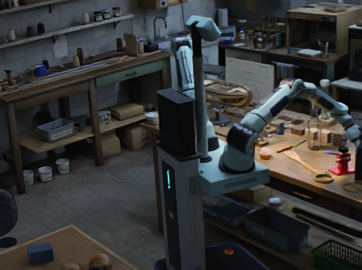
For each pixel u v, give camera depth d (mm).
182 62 3474
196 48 3062
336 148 3461
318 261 3358
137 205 4825
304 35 5672
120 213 4738
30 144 5501
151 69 5705
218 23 6763
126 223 4580
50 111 5937
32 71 5297
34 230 4661
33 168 5787
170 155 3140
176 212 3198
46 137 5469
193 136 3047
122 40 5971
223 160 3067
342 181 3086
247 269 3398
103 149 5766
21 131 5824
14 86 5180
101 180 5344
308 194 3176
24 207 5046
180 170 3078
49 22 5760
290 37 5588
